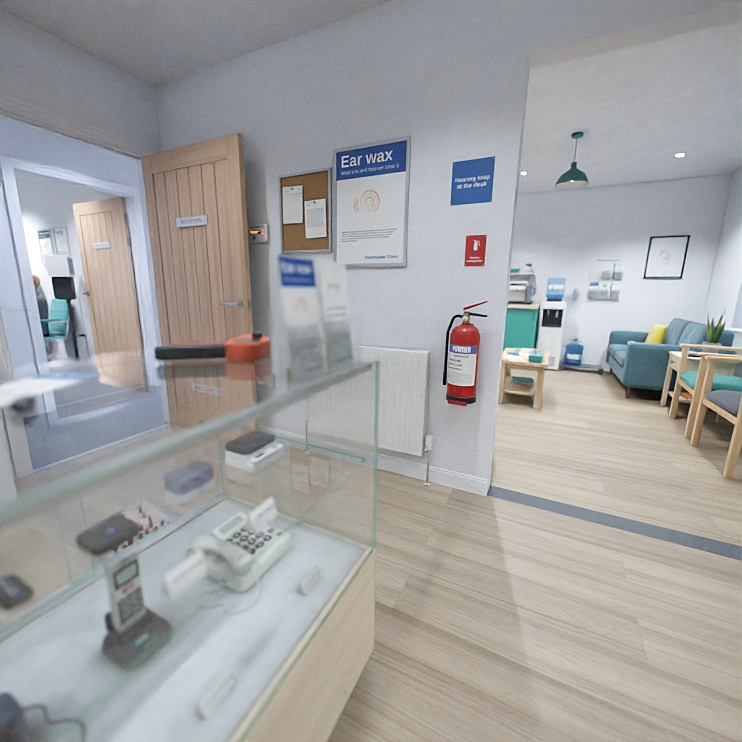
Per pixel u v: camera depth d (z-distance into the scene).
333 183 2.050
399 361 1.990
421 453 2.033
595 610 1.282
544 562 1.504
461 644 1.152
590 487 2.084
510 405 3.542
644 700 1.002
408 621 1.229
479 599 1.320
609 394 3.968
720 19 1.327
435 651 1.129
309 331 0.658
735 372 3.452
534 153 3.674
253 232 2.351
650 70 2.269
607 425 3.051
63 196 4.393
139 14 1.860
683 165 3.960
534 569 1.466
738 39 1.981
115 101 2.332
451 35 1.660
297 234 2.224
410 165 1.850
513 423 3.066
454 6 1.634
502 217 1.703
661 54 2.115
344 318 0.765
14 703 0.532
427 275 1.915
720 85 2.423
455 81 1.687
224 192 2.230
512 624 1.224
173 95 2.484
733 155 3.652
